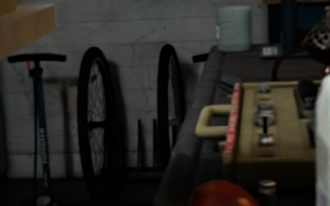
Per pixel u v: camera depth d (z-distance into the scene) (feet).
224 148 3.268
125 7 12.597
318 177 2.365
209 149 3.635
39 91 11.532
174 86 12.354
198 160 3.525
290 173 2.999
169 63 11.883
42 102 11.578
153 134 12.688
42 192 12.596
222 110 3.895
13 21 2.296
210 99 4.654
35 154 11.449
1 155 12.970
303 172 2.993
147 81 12.815
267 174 3.009
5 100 13.115
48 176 11.807
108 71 12.463
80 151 10.846
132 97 12.894
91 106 11.806
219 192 2.415
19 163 13.274
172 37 12.626
